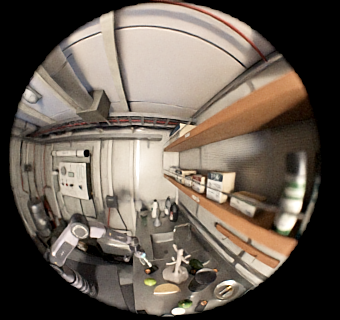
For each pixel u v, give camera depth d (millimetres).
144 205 1121
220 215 226
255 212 158
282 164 143
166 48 192
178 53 216
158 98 576
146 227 772
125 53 192
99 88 374
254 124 206
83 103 310
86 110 368
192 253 426
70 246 98
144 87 452
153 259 383
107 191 1018
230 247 275
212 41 117
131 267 645
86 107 352
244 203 206
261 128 215
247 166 313
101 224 252
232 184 328
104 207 992
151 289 129
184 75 353
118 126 1075
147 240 584
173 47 185
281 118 104
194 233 655
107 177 1027
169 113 805
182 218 953
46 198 636
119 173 1067
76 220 167
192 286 119
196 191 492
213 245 408
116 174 1057
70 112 496
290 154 61
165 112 787
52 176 693
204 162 665
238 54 126
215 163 543
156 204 994
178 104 649
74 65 125
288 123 98
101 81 323
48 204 605
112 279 162
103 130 1024
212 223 490
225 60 193
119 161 1072
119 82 322
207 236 499
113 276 194
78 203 867
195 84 412
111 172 1025
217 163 525
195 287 105
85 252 556
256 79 168
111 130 1050
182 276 226
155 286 155
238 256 191
